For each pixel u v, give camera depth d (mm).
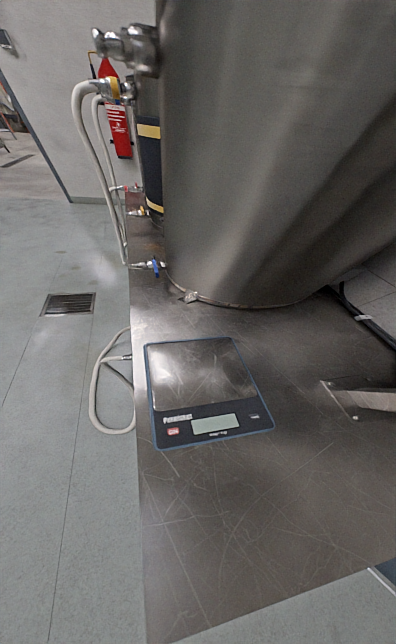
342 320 440
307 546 191
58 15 1024
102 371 736
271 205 188
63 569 412
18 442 559
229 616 160
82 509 476
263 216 201
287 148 145
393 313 417
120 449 568
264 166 160
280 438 257
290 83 117
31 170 2912
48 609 377
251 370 327
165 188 258
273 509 208
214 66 127
